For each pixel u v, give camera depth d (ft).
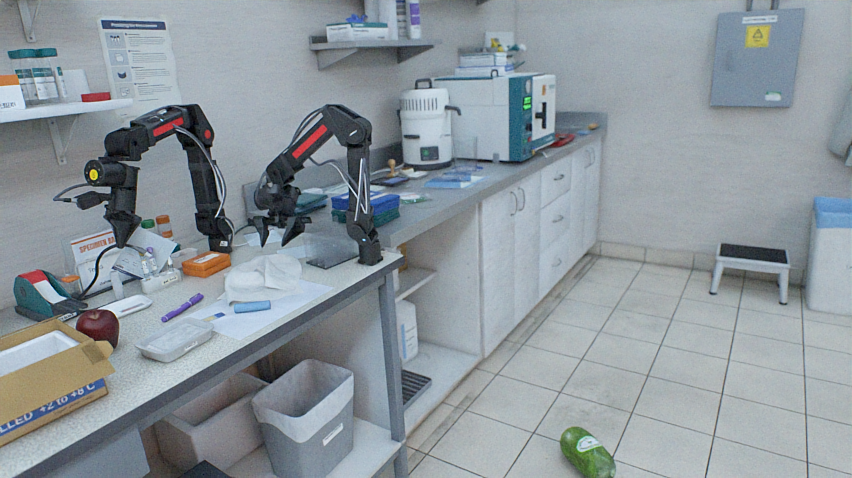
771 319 9.205
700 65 10.222
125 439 3.030
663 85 10.676
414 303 8.221
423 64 9.112
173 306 4.275
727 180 10.559
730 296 10.121
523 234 8.485
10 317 4.223
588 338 8.958
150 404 3.091
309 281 4.623
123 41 4.939
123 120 5.045
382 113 8.351
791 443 6.353
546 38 11.643
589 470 5.839
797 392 7.266
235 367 3.734
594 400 7.376
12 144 4.311
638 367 8.069
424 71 9.165
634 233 11.873
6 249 4.371
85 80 4.411
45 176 4.548
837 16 8.896
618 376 7.879
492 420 7.094
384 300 5.195
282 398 5.430
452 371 7.493
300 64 6.812
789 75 9.215
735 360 8.091
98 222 4.975
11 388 2.658
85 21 4.647
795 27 8.969
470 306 7.661
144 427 3.203
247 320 3.976
